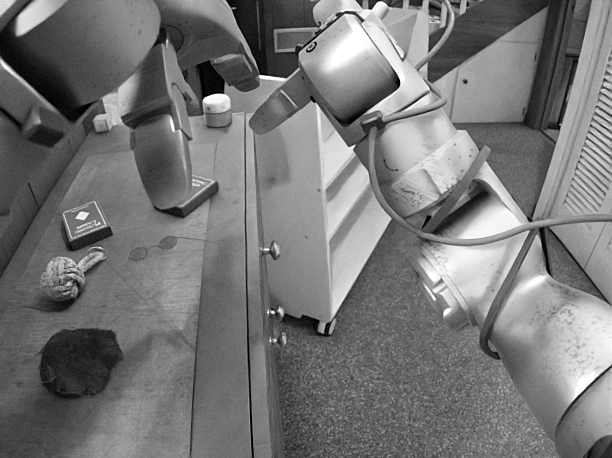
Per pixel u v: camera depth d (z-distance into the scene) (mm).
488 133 2864
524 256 207
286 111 360
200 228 647
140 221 664
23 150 118
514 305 212
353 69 226
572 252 1810
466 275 222
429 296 247
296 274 1395
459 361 1423
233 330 495
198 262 586
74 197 725
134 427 391
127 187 746
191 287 548
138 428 390
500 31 2590
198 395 426
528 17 2538
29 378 428
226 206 696
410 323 1567
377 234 1800
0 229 127
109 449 370
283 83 349
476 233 227
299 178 1163
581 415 144
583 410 144
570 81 2760
